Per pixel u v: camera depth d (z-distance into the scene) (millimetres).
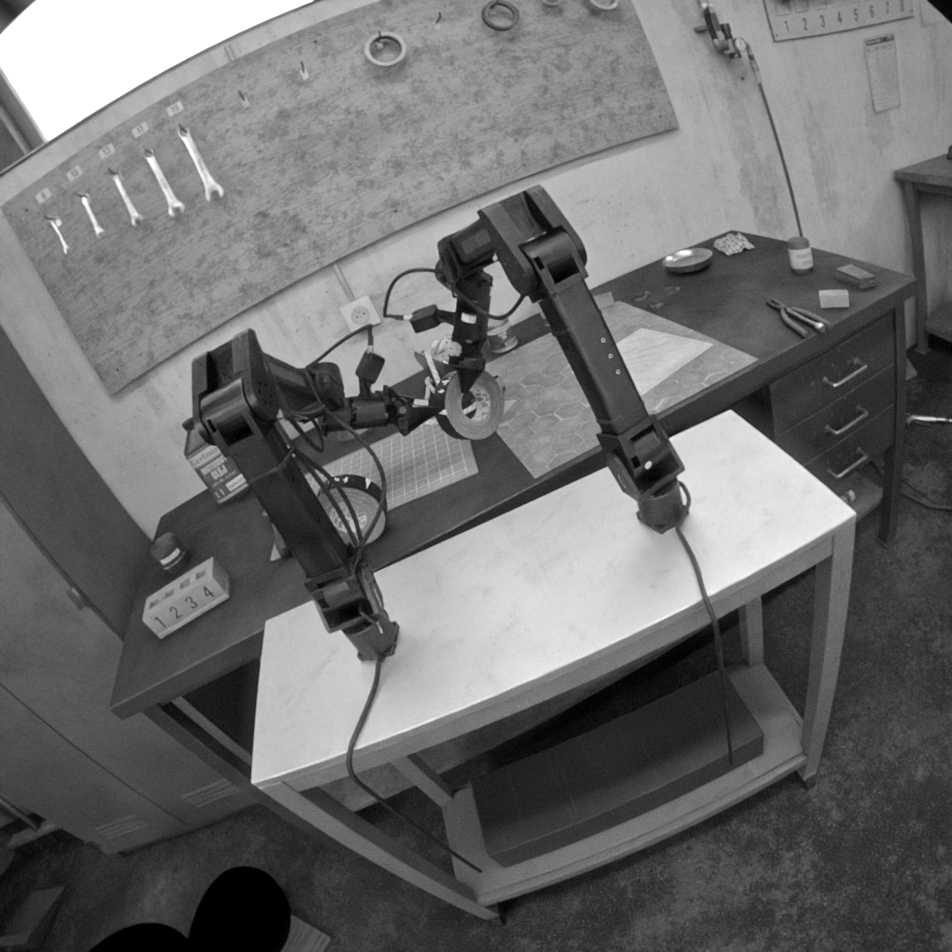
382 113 1215
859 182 1737
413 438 1267
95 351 1249
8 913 1510
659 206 1584
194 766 1442
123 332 1257
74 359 1258
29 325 1162
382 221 1355
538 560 793
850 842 975
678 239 1656
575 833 1046
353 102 1178
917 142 1717
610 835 1062
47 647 1117
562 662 645
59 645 1127
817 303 1108
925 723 1092
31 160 973
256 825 1603
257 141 1152
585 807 1040
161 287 1243
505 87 1263
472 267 875
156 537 1426
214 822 1648
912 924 778
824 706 899
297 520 661
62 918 1437
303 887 1377
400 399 941
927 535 1502
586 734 1173
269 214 1255
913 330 2210
